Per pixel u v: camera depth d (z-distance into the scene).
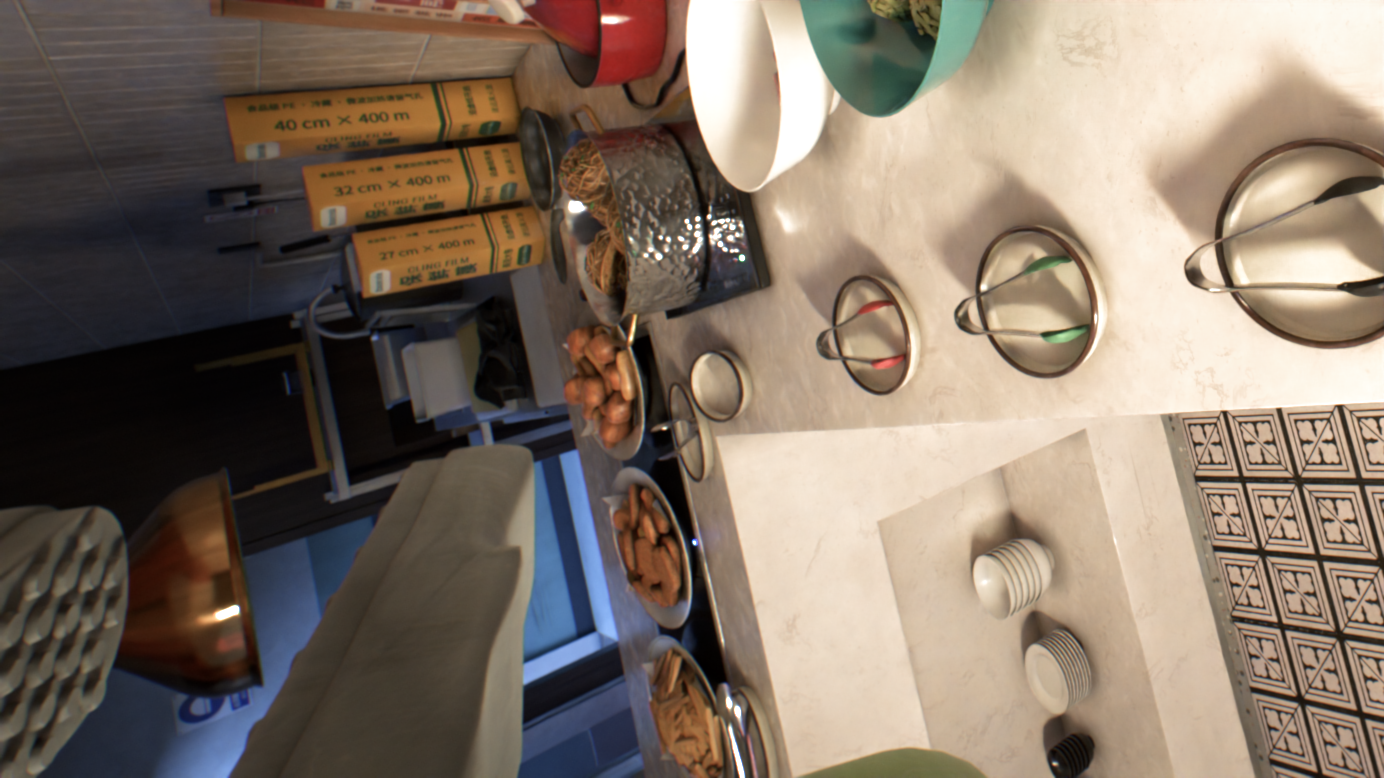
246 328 4.611
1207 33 0.654
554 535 6.292
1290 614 1.936
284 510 4.561
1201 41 0.659
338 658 0.078
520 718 0.094
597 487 2.021
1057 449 1.998
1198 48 0.662
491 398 2.892
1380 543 1.754
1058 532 2.038
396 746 0.069
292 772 0.066
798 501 1.522
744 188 1.005
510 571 0.090
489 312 2.857
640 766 4.044
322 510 4.642
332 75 1.795
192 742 5.131
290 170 2.332
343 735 0.069
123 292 3.230
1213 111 0.660
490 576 0.088
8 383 4.135
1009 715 2.050
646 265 1.262
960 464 1.722
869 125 0.997
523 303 2.559
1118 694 1.969
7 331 3.374
